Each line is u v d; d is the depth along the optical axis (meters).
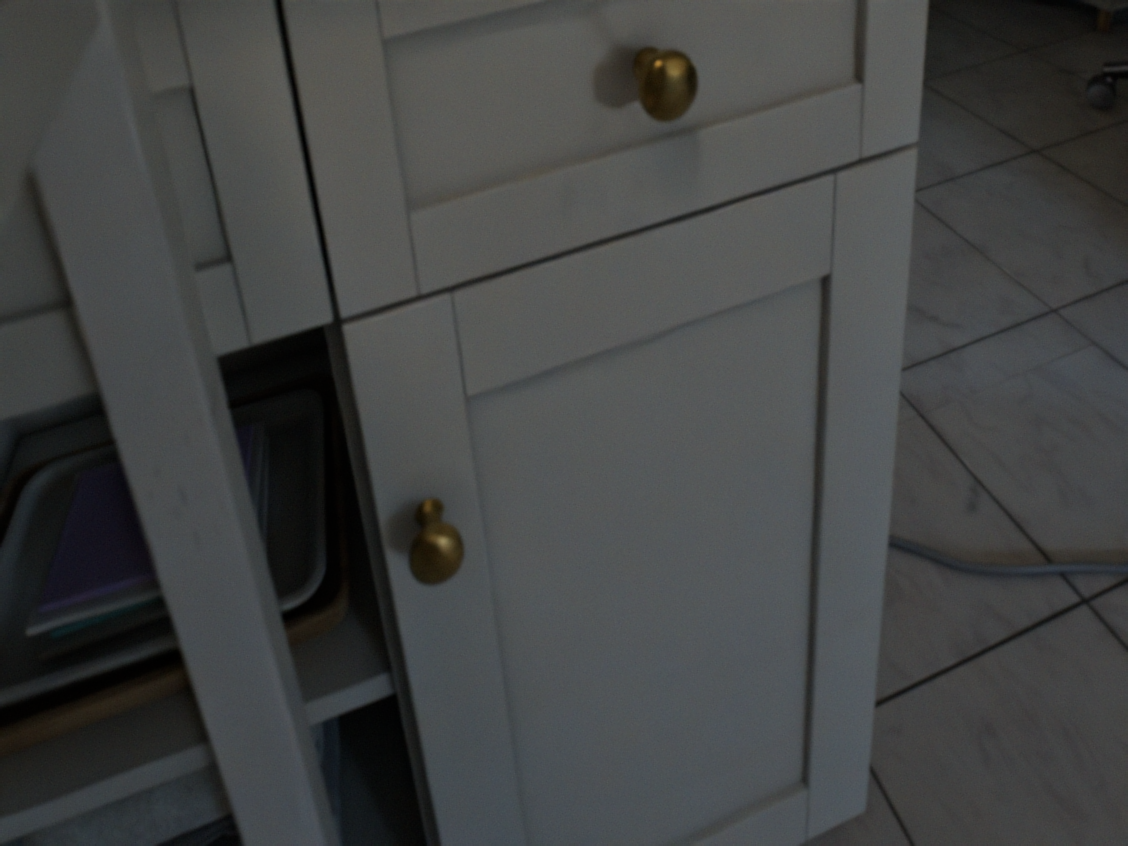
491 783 0.507
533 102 0.393
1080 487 0.976
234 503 0.299
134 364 0.269
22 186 0.338
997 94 1.810
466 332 0.410
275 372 0.748
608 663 0.517
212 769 0.564
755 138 0.427
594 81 0.399
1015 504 0.969
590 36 0.392
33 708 0.499
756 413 0.492
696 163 0.421
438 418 0.420
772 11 0.417
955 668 0.824
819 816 0.622
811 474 0.521
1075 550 0.910
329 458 0.643
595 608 0.500
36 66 0.175
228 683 0.316
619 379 0.455
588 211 0.411
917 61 0.443
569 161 0.406
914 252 1.389
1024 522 0.948
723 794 0.591
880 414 0.513
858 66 0.440
